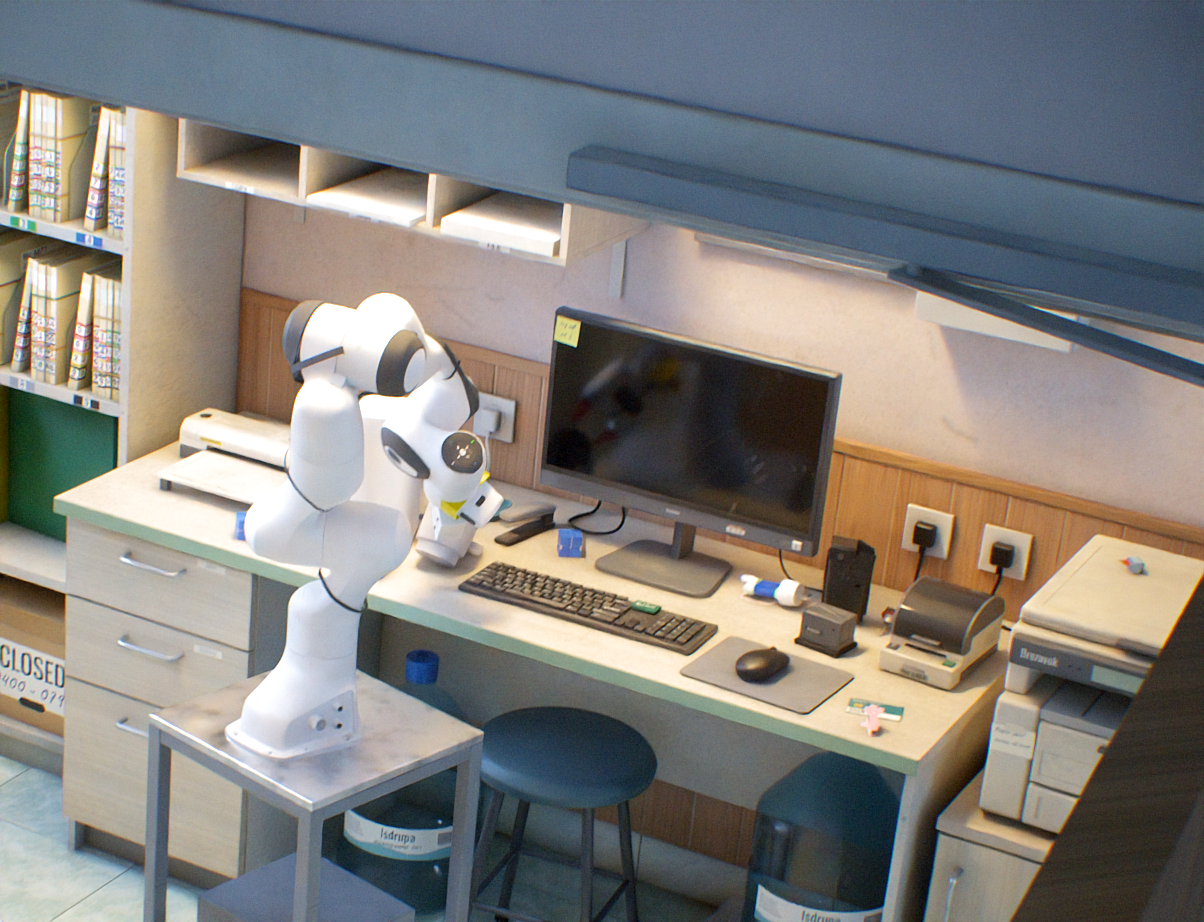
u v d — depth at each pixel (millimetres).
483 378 4899
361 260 4963
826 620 4315
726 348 4415
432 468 4190
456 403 4216
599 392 4558
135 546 4681
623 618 4374
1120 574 4137
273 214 5031
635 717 4817
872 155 1534
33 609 5216
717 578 4562
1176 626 1122
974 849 4091
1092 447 4352
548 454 4651
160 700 4768
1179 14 1435
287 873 4385
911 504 4531
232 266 5061
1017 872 4066
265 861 4882
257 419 5155
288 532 3976
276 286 5081
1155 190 1472
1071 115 1483
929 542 4506
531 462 4905
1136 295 1451
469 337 4896
